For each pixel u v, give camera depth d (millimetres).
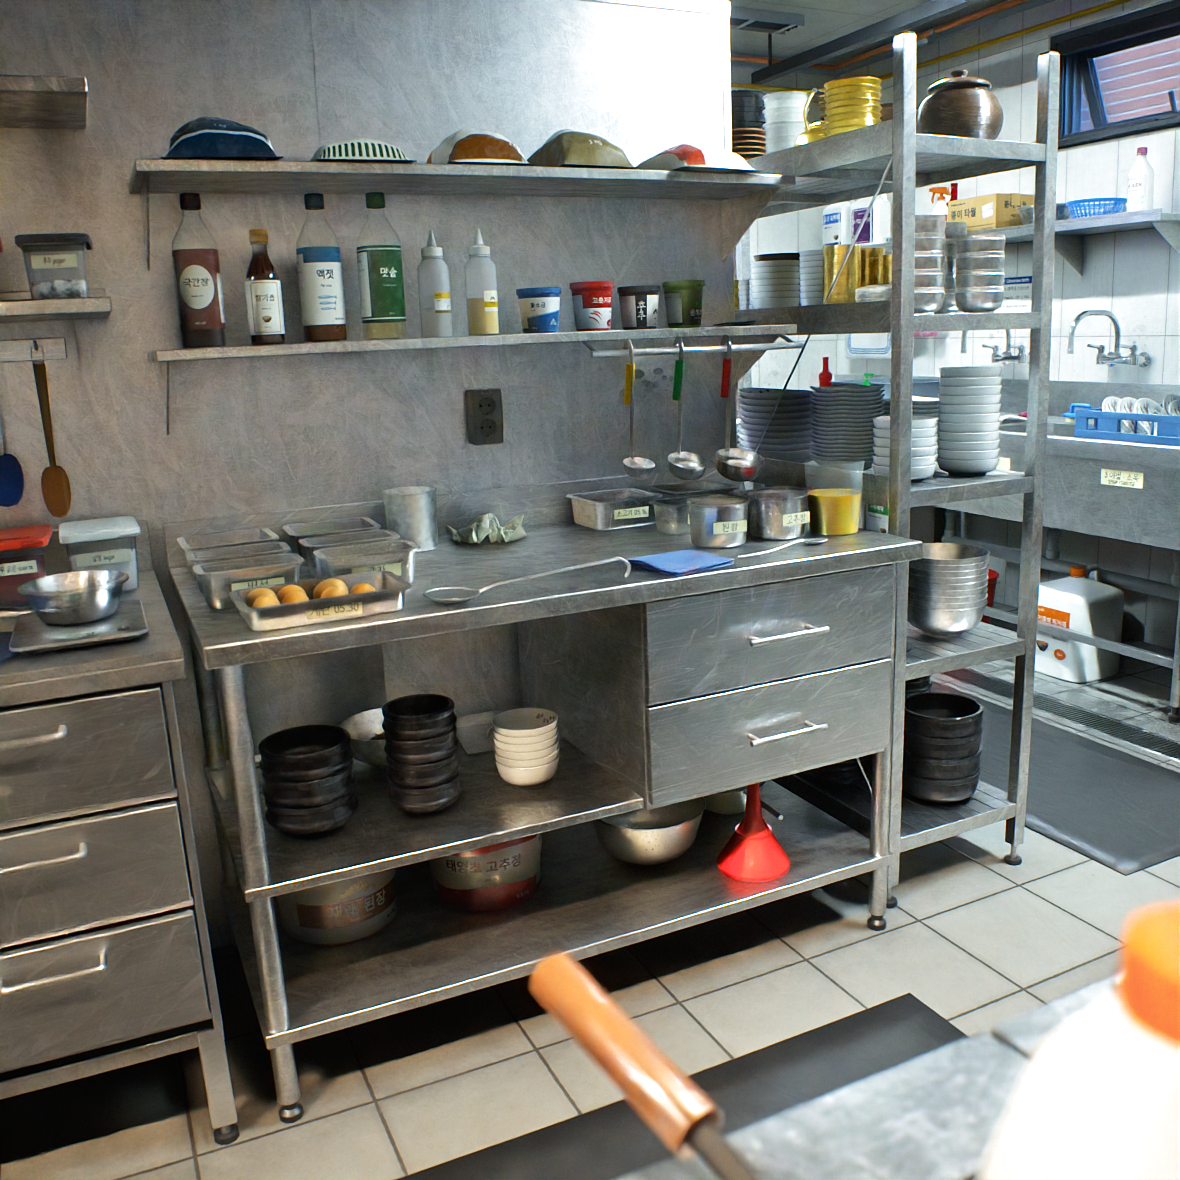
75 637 1537
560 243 2344
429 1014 2061
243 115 2019
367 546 1910
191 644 2113
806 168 2281
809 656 2023
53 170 1898
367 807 1958
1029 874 2489
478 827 1861
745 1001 2064
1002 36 4383
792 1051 1903
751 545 2101
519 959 1927
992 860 2565
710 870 2223
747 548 2073
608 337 2143
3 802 1455
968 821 2440
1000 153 2120
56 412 1977
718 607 1912
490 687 2473
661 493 2444
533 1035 1986
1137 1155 268
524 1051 1941
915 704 2601
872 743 2134
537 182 2089
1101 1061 288
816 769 2620
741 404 2716
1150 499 3336
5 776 1450
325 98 2075
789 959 2197
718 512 2056
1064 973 2096
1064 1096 292
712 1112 515
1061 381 4416
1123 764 3069
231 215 2045
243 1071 1905
